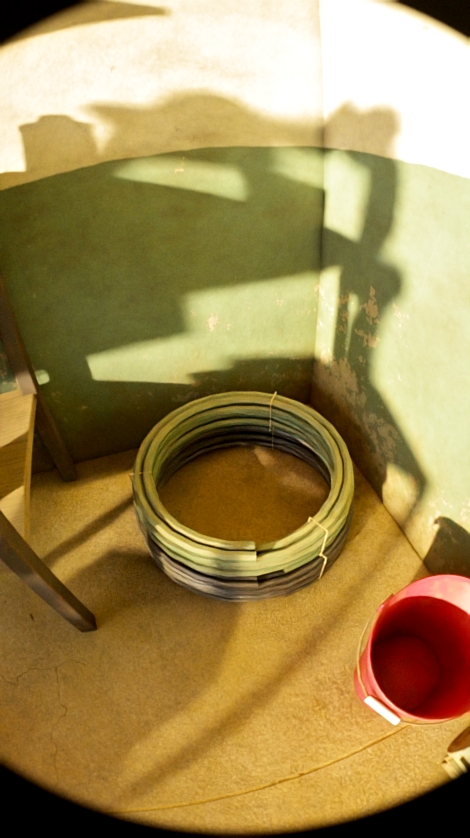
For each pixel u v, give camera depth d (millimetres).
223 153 714
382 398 865
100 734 516
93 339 890
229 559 650
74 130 577
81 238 732
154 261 826
